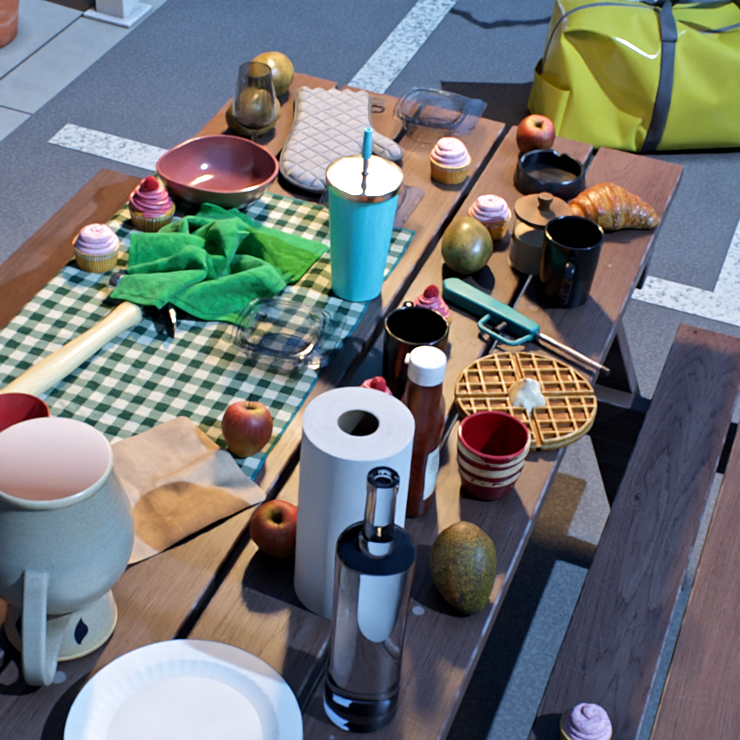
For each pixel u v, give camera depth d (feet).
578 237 6.680
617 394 7.923
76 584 4.621
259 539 5.252
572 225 6.650
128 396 6.001
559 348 6.380
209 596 5.293
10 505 4.488
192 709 4.748
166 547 5.363
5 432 4.675
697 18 12.395
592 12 11.961
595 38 11.951
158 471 5.658
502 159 7.648
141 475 5.632
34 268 8.257
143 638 5.042
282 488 5.652
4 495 4.464
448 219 7.261
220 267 6.555
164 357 6.209
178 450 5.760
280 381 6.138
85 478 4.538
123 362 6.166
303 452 4.824
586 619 6.517
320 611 5.152
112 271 6.655
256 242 6.651
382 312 6.562
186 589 5.223
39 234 8.514
